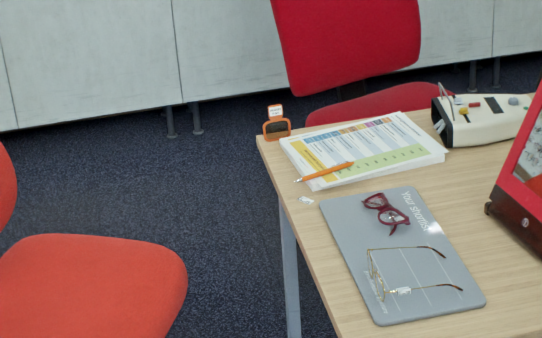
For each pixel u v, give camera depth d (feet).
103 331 6.995
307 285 9.826
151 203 11.286
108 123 12.999
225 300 9.711
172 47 11.775
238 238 10.588
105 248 7.829
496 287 5.764
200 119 12.917
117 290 7.378
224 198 11.272
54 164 12.186
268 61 12.115
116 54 11.677
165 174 11.805
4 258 7.869
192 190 11.462
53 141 12.687
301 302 9.607
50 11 11.253
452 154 7.066
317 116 9.623
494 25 12.477
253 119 12.820
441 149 7.022
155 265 7.637
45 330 7.018
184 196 11.364
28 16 11.229
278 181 6.912
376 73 10.090
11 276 7.619
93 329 7.006
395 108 9.635
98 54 11.632
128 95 11.971
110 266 7.624
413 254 6.036
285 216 7.649
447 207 6.501
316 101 13.129
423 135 7.207
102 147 12.465
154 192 11.480
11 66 11.487
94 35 11.504
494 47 12.638
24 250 7.897
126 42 11.627
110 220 11.045
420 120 7.518
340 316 5.643
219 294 9.798
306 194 6.748
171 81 11.992
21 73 11.556
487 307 5.617
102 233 10.838
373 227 6.307
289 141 7.260
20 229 11.011
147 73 11.878
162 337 7.289
